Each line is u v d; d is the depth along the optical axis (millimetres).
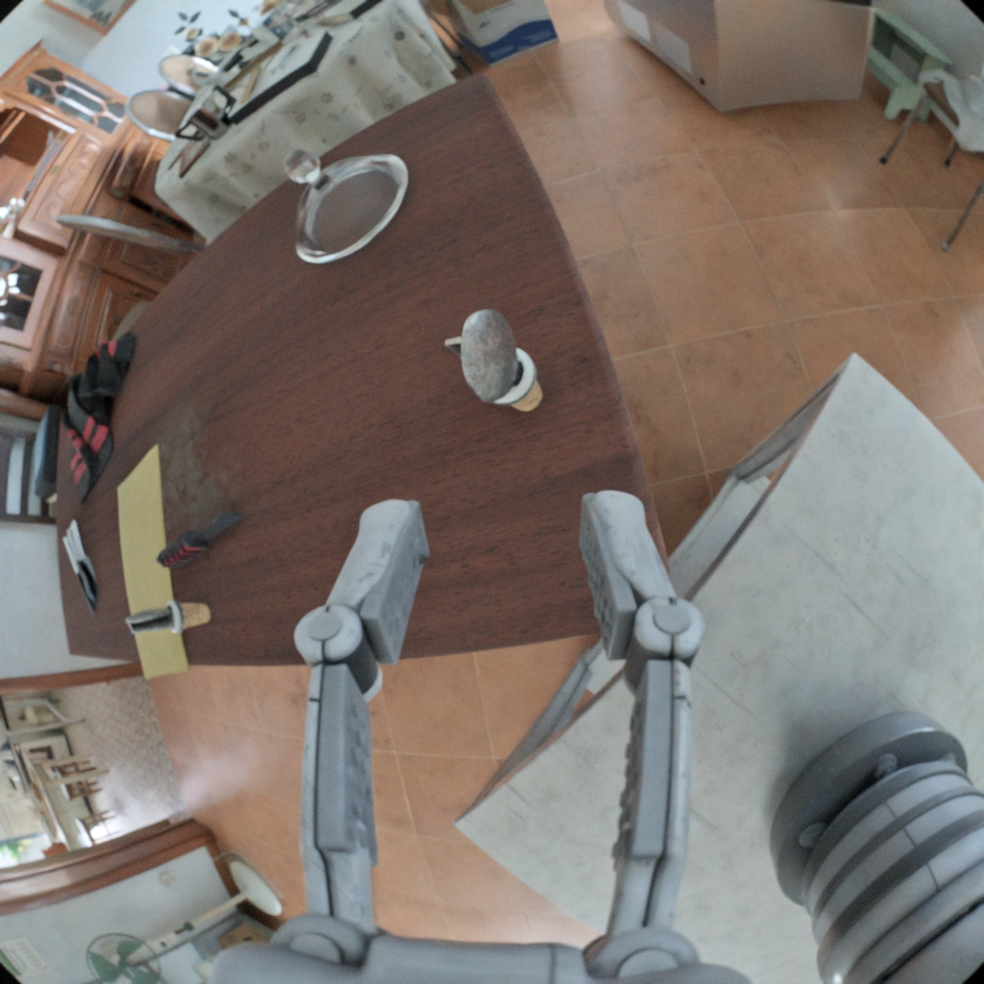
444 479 251
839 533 274
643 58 1080
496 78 1311
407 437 262
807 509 287
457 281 261
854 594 264
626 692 326
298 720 1350
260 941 1218
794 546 289
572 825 326
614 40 1129
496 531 237
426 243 273
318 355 298
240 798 1479
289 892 1360
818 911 135
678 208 1021
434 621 246
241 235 371
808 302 879
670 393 1008
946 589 225
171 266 1675
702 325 986
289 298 320
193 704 1617
